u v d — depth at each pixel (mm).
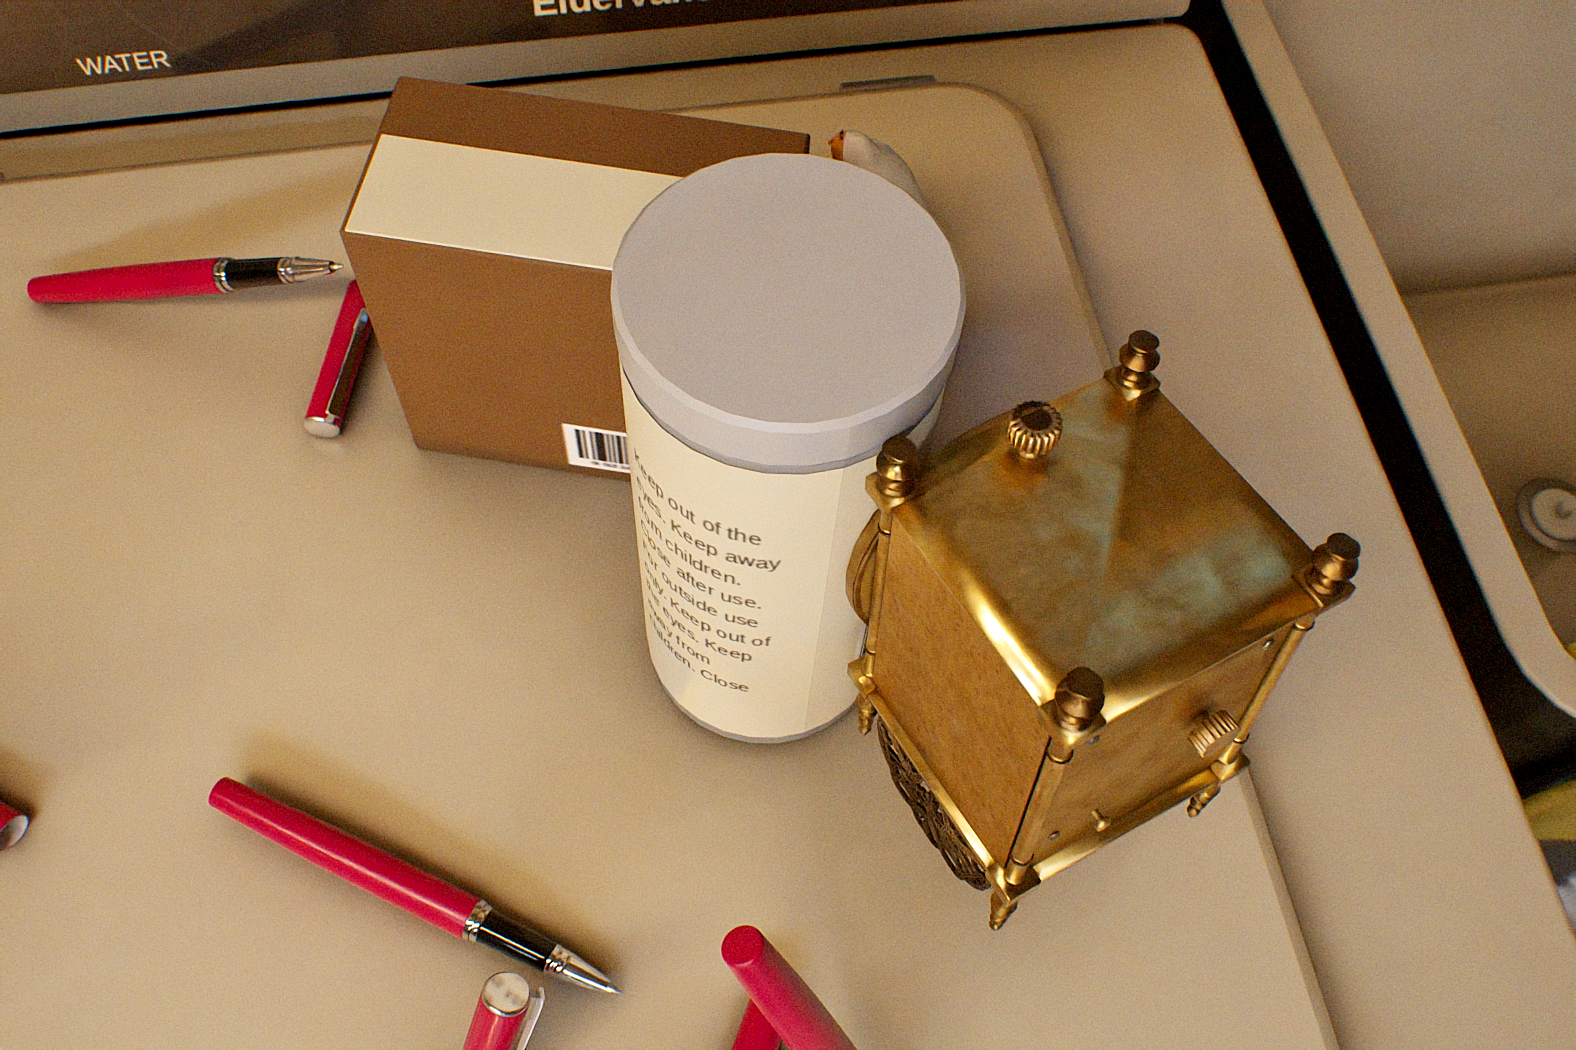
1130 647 288
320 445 497
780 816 442
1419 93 880
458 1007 411
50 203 542
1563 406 1025
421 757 446
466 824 437
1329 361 556
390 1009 410
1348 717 486
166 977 412
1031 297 540
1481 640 611
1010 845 332
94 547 475
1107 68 626
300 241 538
